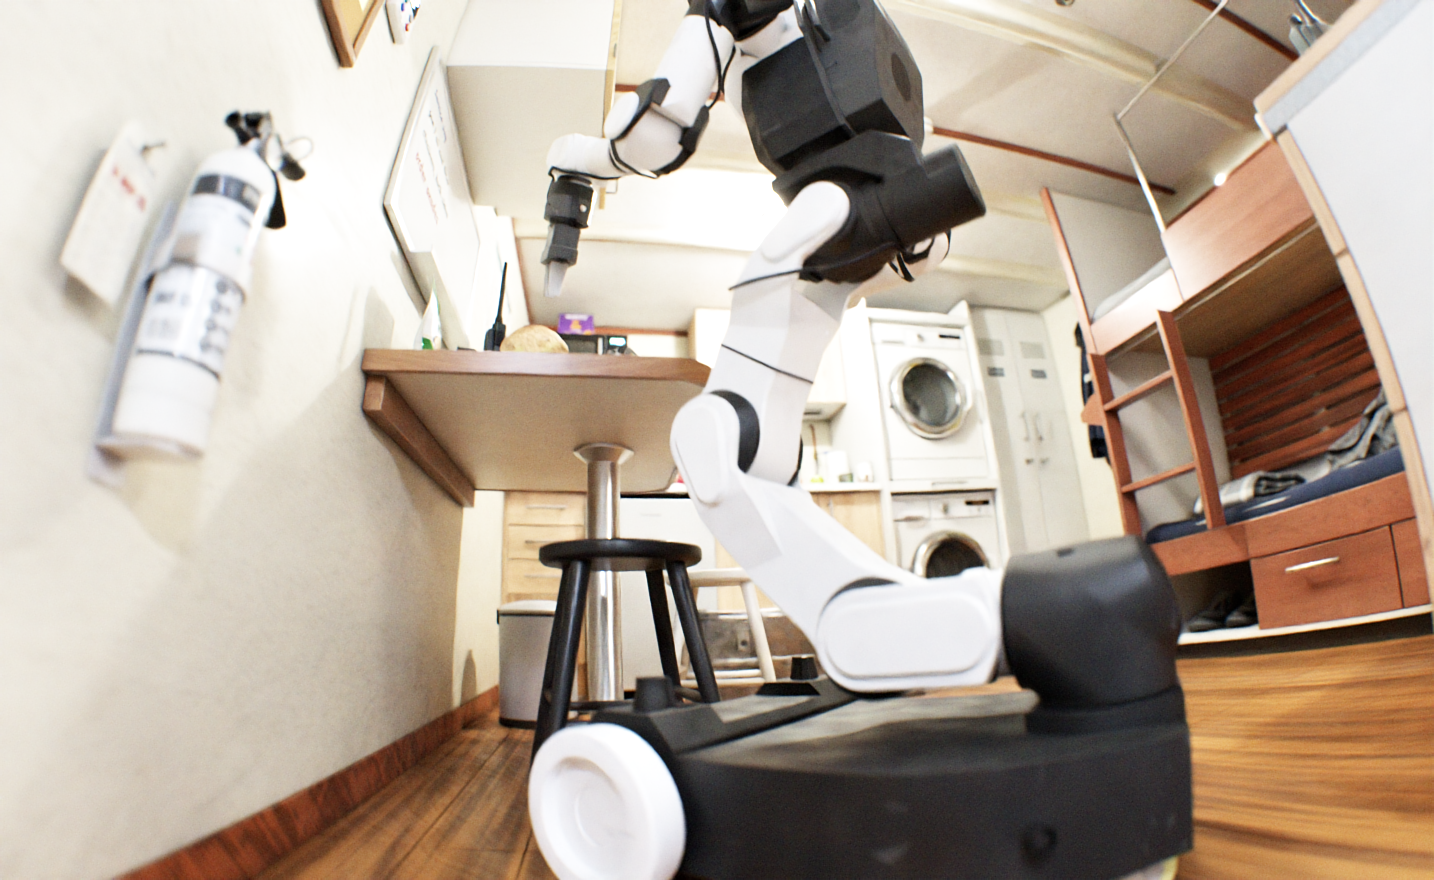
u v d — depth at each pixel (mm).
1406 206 355
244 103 507
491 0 1365
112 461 353
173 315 366
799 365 901
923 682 591
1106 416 2011
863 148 849
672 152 915
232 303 417
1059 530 3076
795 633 2024
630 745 575
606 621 1295
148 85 350
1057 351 3441
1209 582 1942
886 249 854
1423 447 348
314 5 609
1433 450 338
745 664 1961
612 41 1380
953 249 2936
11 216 233
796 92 897
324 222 760
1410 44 315
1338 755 520
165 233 410
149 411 340
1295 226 1293
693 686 1494
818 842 474
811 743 623
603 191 1771
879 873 434
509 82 1341
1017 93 1959
